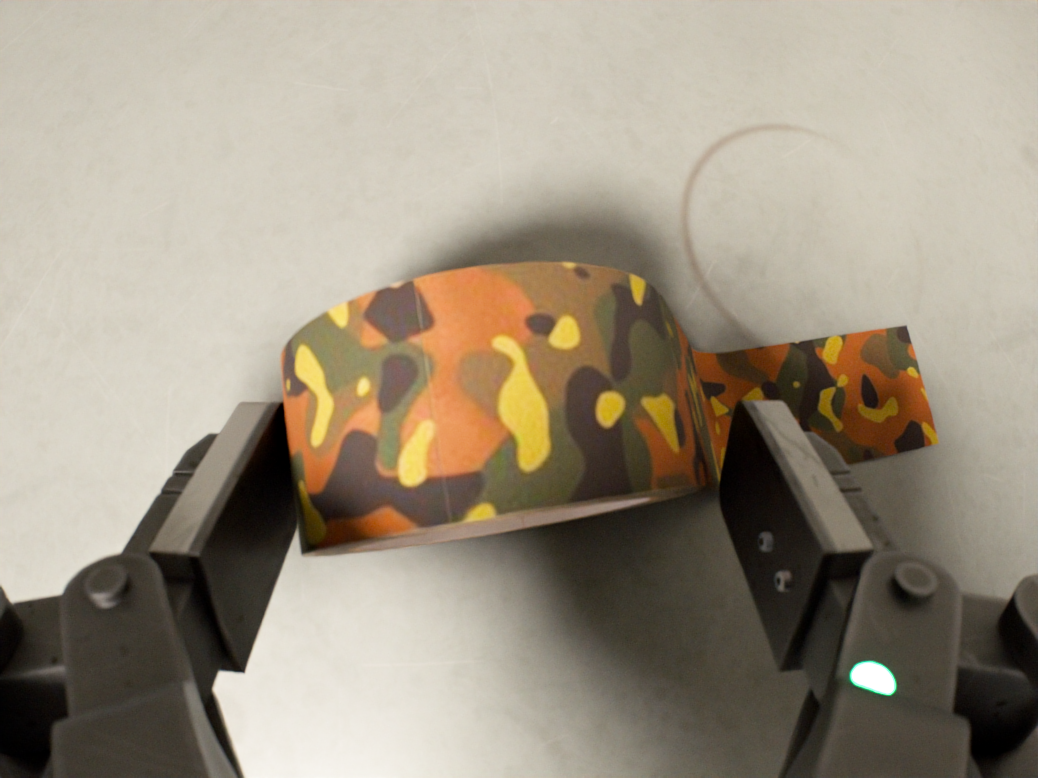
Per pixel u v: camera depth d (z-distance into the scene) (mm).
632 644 133
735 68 169
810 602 77
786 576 82
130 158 152
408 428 79
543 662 131
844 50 174
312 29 164
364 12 167
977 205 165
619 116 162
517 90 162
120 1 165
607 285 88
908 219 161
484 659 130
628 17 171
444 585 133
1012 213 165
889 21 180
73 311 142
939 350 153
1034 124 175
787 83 169
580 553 137
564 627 133
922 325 154
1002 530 143
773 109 166
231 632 80
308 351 89
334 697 127
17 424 135
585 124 161
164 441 137
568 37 168
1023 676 59
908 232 160
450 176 155
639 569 136
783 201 160
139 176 151
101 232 147
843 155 165
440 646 130
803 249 157
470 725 127
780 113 166
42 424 135
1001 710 62
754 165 162
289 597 131
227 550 80
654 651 132
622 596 135
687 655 133
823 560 73
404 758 125
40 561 128
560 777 125
